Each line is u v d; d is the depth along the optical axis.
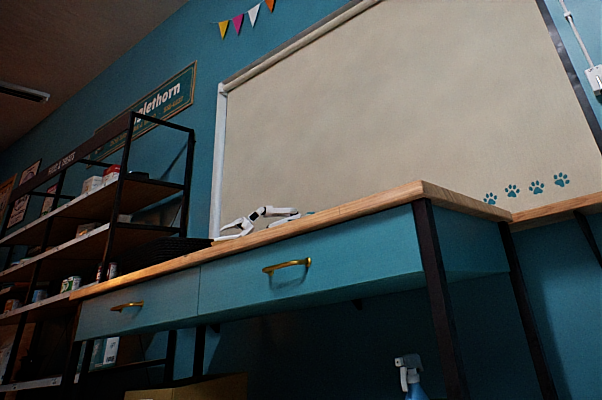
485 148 1.643
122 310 1.337
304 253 0.962
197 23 3.501
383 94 2.063
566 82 1.540
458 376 0.679
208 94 2.986
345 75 2.276
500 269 1.085
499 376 1.303
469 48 1.852
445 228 0.902
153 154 3.182
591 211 1.241
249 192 2.423
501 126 1.634
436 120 1.825
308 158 2.224
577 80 1.543
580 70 1.473
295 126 2.379
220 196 2.603
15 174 5.110
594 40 1.479
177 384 1.531
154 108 3.426
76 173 3.989
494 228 1.170
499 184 1.559
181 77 3.320
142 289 1.310
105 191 2.518
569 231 1.323
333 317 1.736
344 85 2.251
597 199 1.134
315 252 0.944
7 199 4.948
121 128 2.538
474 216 1.076
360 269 0.858
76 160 2.805
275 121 2.505
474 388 1.334
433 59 1.951
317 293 0.928
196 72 3.212
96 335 1.378
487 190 1.578
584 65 1.471
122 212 2.933
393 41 2.147
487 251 1.057
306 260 0.941
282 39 2.656
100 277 2.096
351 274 0.867
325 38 2.493
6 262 4.138
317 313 1.790
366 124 2.060
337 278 0.884
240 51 2.919
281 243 1.017
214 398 1.308
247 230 1.534
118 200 2.294
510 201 1.513
